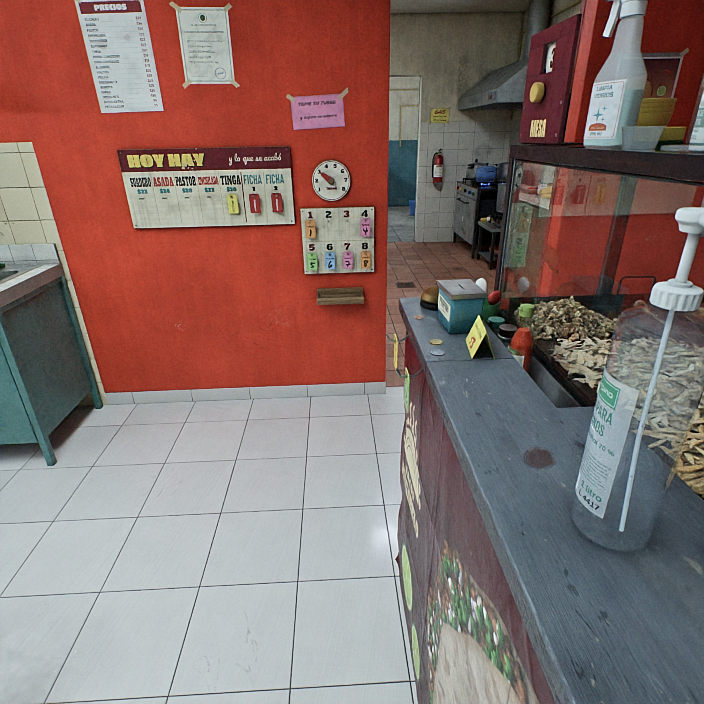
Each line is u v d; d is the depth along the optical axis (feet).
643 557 1.522
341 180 7.260
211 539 5.831
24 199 7.193
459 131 19.497
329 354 8.598
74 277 7.761
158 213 7.331
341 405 8.654
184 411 8.574
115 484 6.794
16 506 6.425
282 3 6.287
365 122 6.959
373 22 6.427
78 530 6.007
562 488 1.823
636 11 2.274
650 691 1.160
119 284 7.847
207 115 6.822
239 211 7.375
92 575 5.382
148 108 6.741
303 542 5.757
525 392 2.498
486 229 17.067
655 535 1.604
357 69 6.659
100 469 7.110
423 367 2.955
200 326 8.241
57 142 6.883
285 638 4.662
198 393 8.813
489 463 1.969
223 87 6.678
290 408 8.596
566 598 1.395
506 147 19.851
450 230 21.265
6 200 7.186
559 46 2.790
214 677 4.338
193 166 7.061
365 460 7.182
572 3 14.332
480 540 2.079
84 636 4.721
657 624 1.316
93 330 8.180
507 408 2.357
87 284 7.822
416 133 30.221
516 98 14.676
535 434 2.151
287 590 5.154
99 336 8.234
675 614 1.342
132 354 8.413
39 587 5.251
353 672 4.354
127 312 8.067
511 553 1.547
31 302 6.893
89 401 8.778
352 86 6.748
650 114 2.928
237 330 8.307
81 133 6.847
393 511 6.199
